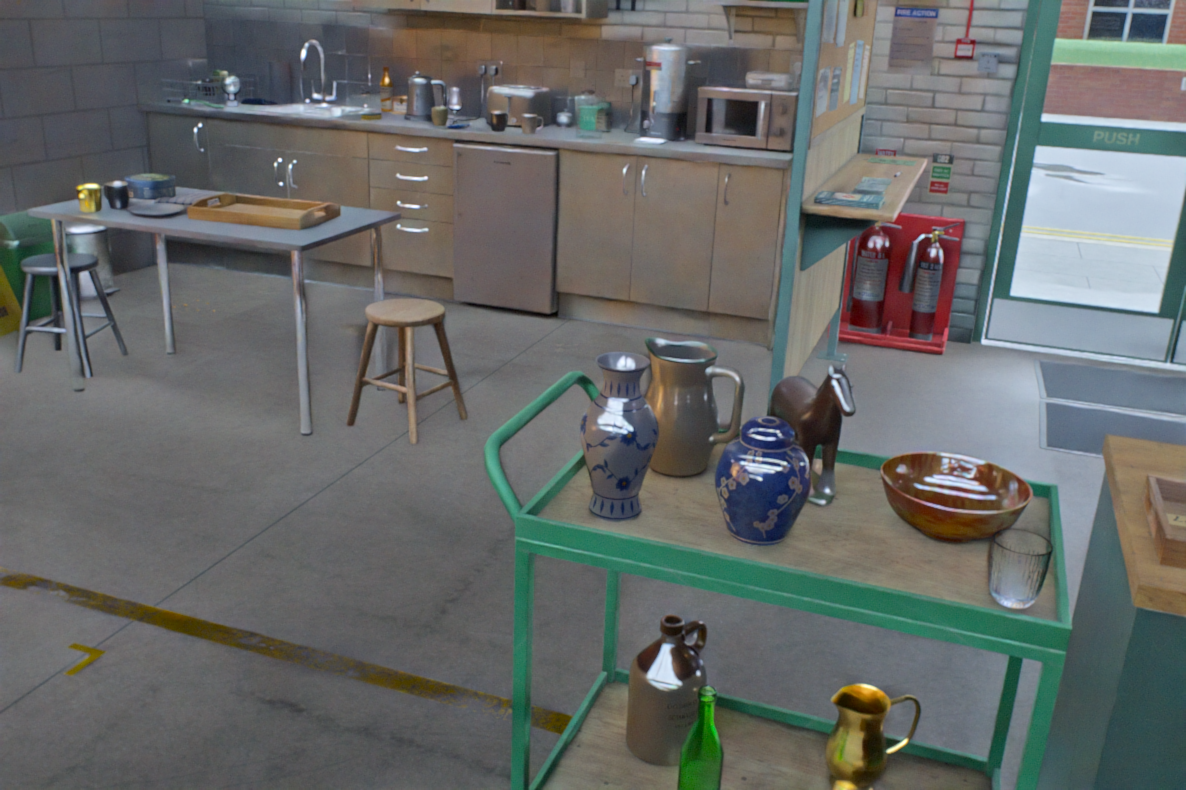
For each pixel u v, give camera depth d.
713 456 1.999
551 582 3.091
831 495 1.838
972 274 5.370
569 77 5.750
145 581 3.008
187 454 3.822
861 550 1.676
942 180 5.278
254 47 6.339
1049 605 1.543
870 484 1.910
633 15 5.544
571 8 5.392
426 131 5.454
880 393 4.720
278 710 2.498
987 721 2.566
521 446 4.009
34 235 5.129
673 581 1.625
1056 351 5.401
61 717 2.443
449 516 3.453
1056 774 1.813
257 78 6.396
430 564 3.160
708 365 1.844
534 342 5.210
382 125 5.528
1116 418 4.526
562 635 2.837
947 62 5.111
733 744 2.135
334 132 5.680
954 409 4.567
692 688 2.017
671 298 5.327
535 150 5.310
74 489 3.527
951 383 4.885
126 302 5.571
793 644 2.841
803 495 1.642
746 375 4.875
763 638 2.862
